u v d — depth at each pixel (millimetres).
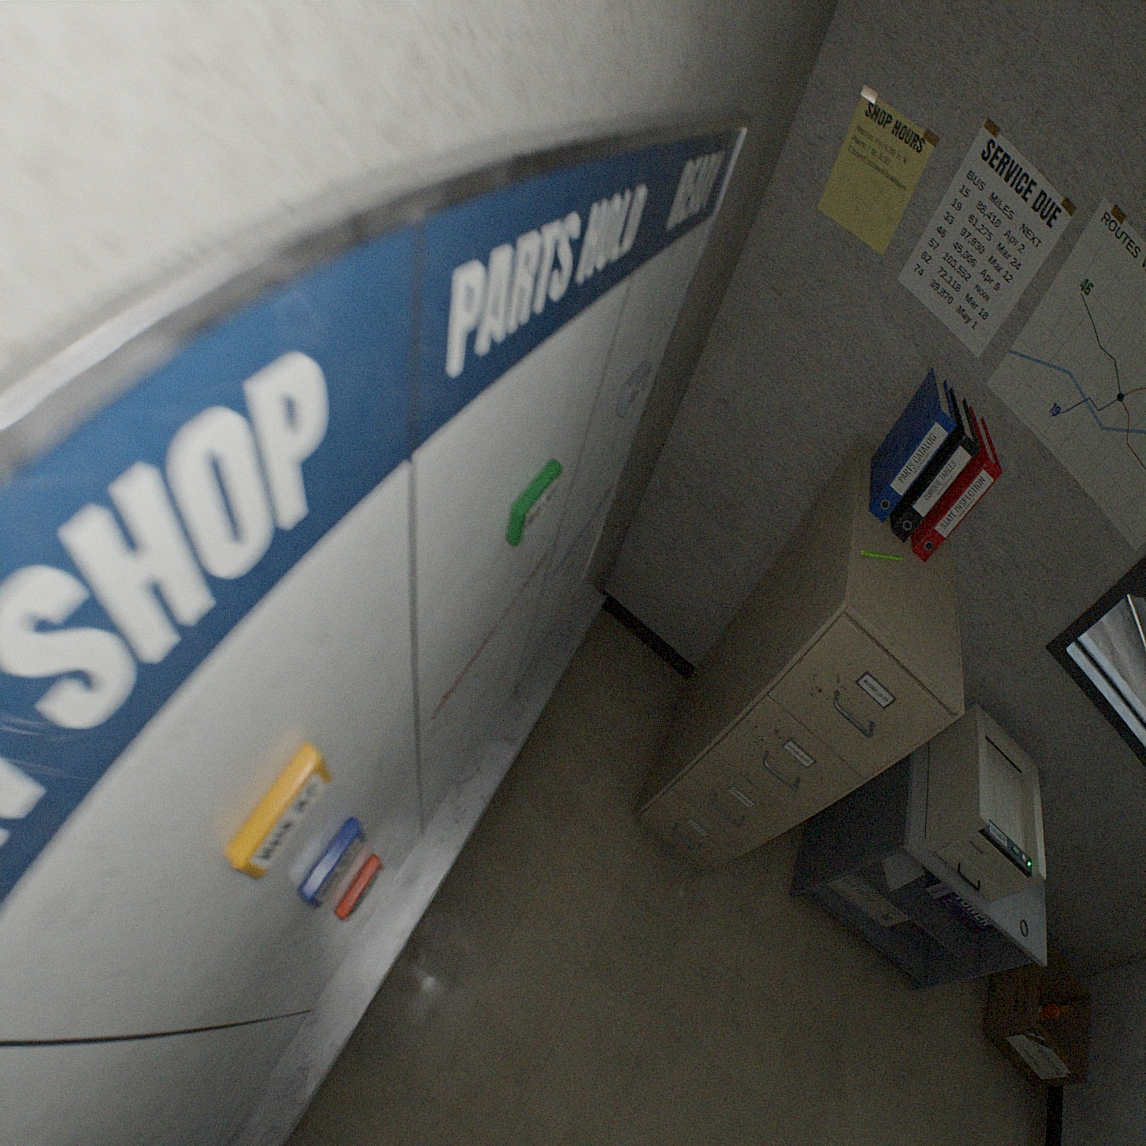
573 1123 1350
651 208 425
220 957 292
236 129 112
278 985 447
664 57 324
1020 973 1744
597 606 1223
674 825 1819
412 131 173
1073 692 1267
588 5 219
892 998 1785
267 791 272
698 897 1865
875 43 863
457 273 225
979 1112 1535
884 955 1888
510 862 1760
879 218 1063
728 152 575
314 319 160
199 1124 375
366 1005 677
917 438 1027
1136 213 671
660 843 1945
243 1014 380
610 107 298
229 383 139
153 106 87
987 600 1349
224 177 116
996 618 1354
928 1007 1786
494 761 963
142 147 90
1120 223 704
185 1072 299
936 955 1782
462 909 1629
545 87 230
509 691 1011
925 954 1826
